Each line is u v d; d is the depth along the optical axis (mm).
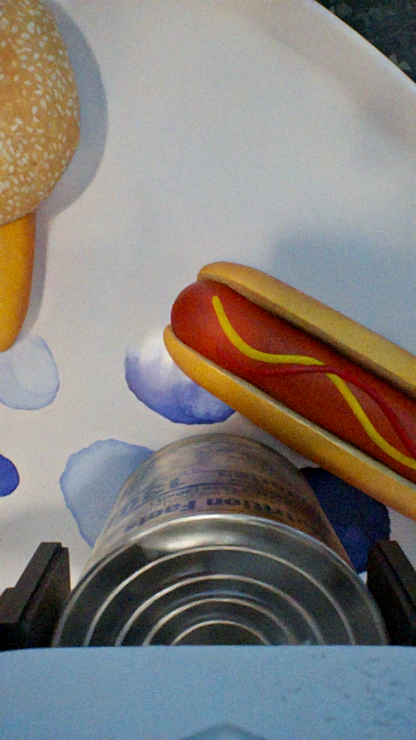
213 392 198
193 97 210
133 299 217
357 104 210
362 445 197
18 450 222
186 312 190
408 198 215
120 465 223
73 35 208
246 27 207
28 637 129
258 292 188
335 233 216
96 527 226
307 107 211
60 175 174
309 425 193
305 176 213
